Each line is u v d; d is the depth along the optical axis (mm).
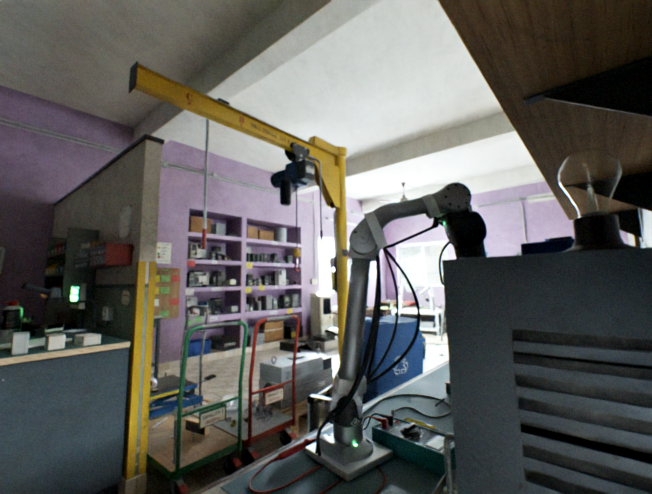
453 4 365
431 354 5235
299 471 647
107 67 3275
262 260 6086
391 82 3597
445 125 4614
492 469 353
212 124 4474
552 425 323
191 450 1957
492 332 365
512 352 351
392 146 5301
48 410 1613
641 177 974
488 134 4361
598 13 381
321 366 3082
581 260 320
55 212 3730
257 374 4245
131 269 2044
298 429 2631
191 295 5438
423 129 4725
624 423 327
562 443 316
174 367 4608
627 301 296
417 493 574
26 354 1581
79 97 3786
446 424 848
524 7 371
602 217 373
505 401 351
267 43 2632
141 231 2002
